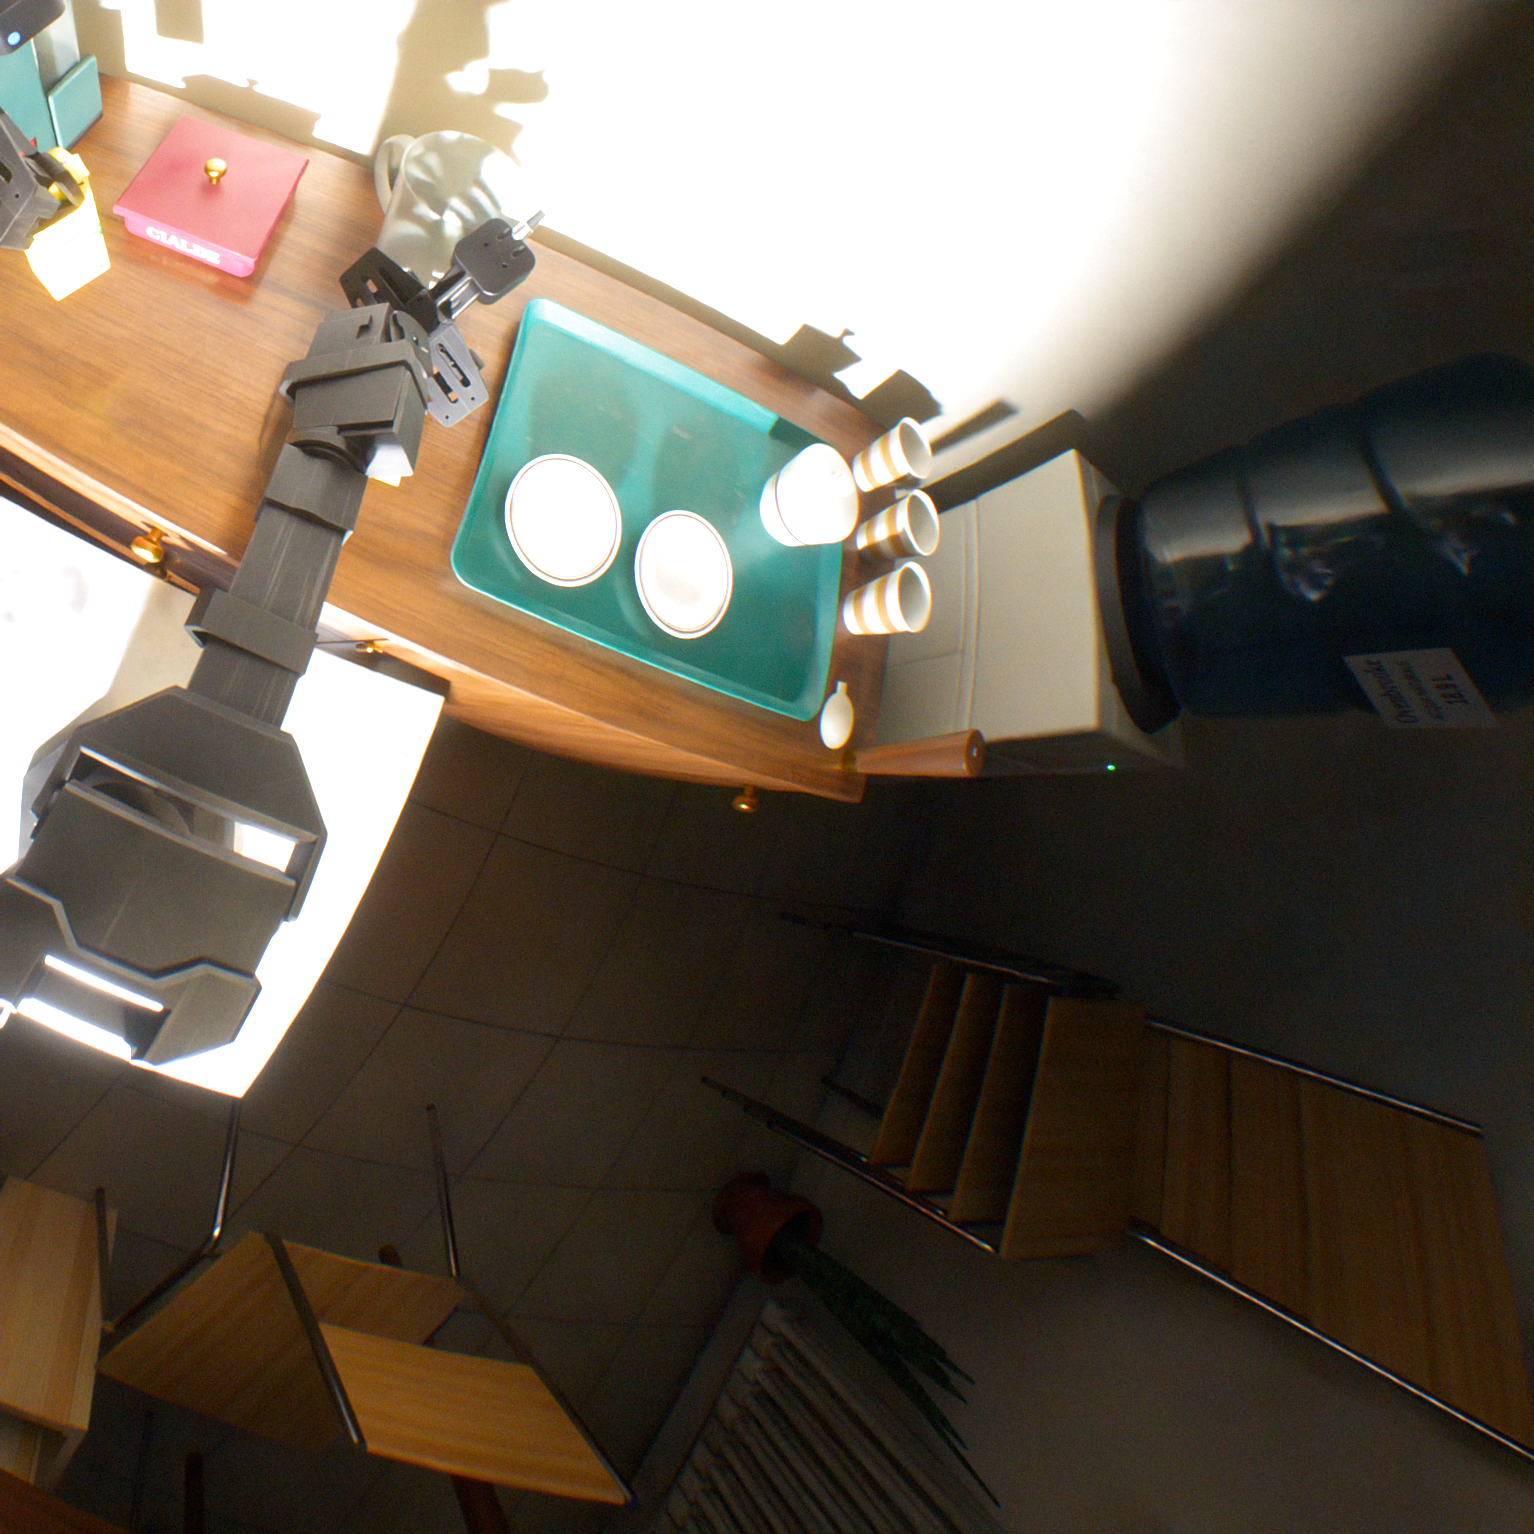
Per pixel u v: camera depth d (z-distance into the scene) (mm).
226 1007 122
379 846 443
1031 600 224
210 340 565
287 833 172
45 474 695
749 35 354
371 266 480
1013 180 237
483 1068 549
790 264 460
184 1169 461
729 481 456
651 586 407
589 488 458
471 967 698
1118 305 174
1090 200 175
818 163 379
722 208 474
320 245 620
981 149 251
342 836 452
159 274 605
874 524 384
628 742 429
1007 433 343
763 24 340
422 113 606
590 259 618
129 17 709
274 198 598
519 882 787
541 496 461
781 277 476
